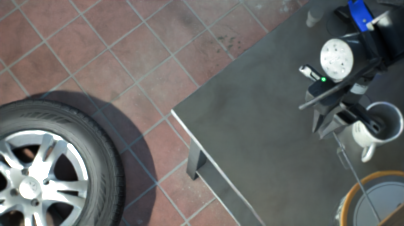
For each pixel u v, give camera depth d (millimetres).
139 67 2410
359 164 1476
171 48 2430
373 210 1184
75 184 2154
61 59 2410
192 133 1483
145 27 2445
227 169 1467
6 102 2370
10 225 2273
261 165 1470
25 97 2376
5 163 2321
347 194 1364
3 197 2140
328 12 1555
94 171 2169
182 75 2409
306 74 1220
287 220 1445
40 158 2170
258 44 1534
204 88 1507
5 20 2438
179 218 2293
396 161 1480
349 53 1058
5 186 2303
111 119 2365
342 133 1491
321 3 1560
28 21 2441
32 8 2451
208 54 2428
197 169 2098
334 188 1463
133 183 2317
